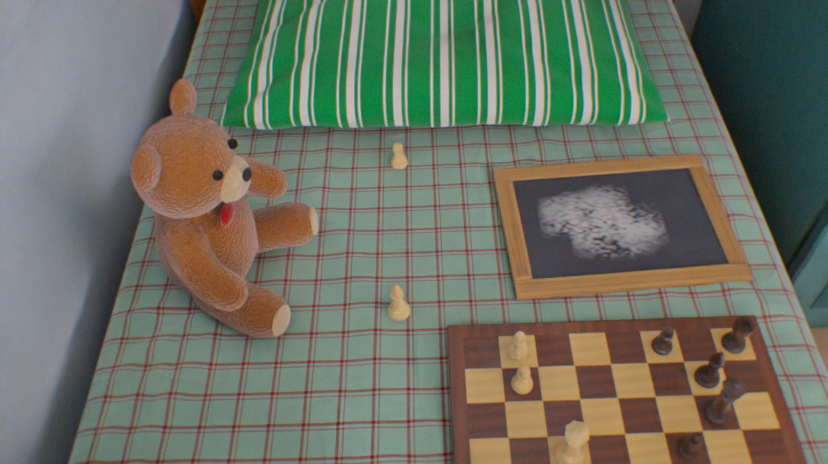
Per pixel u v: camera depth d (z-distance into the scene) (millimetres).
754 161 1101
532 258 785
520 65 863
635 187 845
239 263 725
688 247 785
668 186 843
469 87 859
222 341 742
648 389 676
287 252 810
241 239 712
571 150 898
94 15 886
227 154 644
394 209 847
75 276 818
